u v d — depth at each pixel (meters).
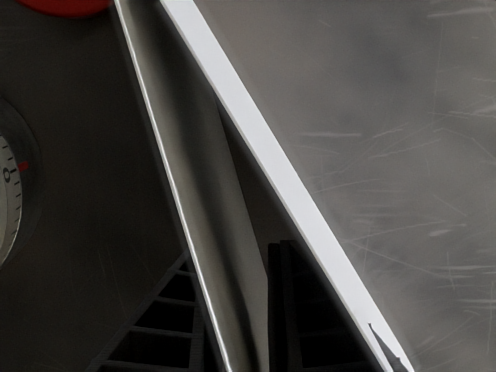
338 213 0.290
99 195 0.289
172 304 0.144
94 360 0.129
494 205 0.289
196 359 0.129
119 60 0.284
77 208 0.290
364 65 0.284
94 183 0.289
